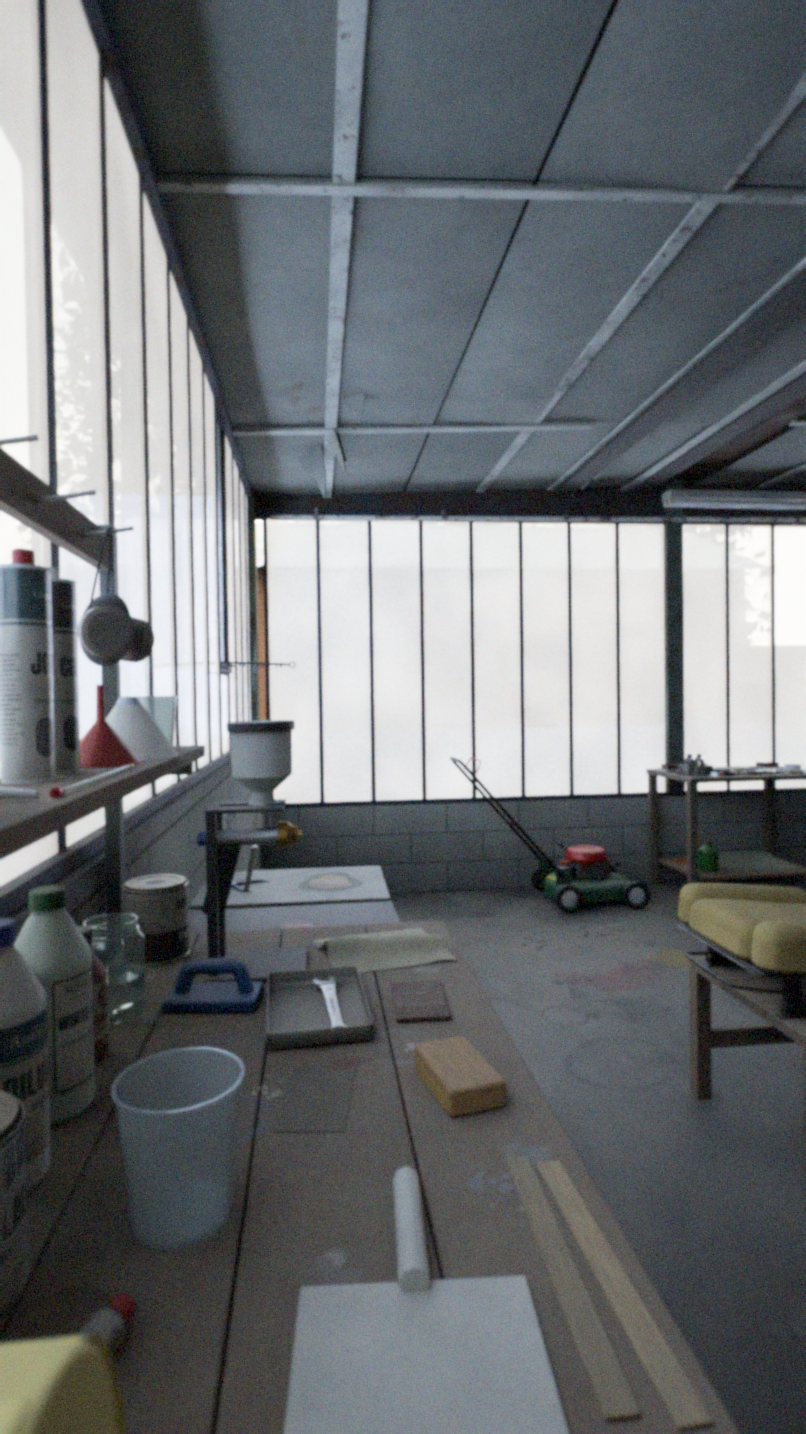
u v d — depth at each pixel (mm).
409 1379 442
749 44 1547
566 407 3589
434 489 4905
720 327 2843
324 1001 1008
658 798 5163
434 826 4982
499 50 1545
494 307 2608
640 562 5160
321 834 4895
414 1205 572
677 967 3537
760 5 1455
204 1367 459
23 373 1062
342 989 1049
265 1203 608
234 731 1098
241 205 2002
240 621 4167
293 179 1924
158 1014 983
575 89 1724
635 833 5148
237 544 4072
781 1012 1969
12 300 1026
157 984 1082
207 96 1632
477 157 1877
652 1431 415
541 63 1593
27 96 1095
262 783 1107
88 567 1354
